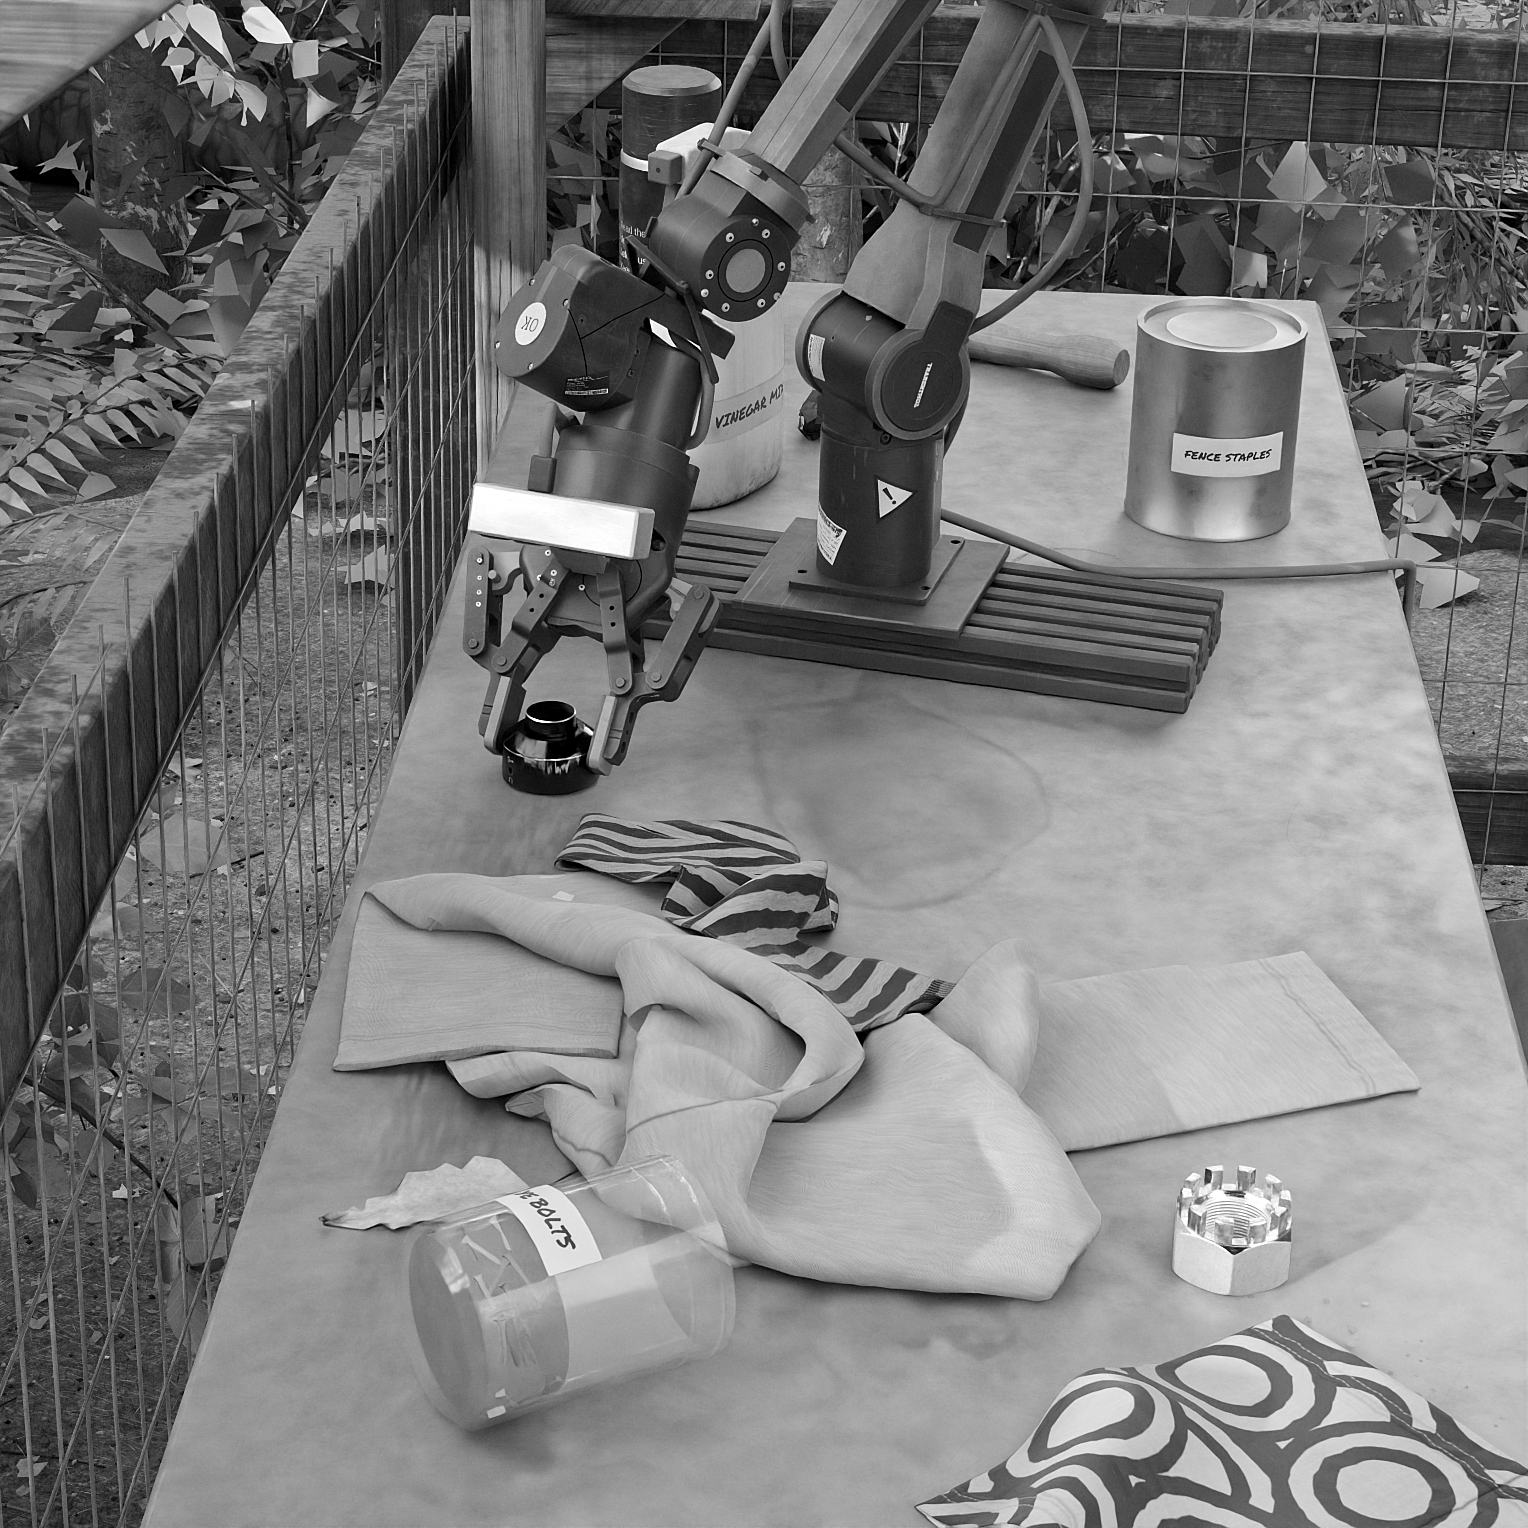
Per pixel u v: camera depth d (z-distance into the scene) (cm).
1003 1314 142.5
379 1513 130.4
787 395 236.4
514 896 166.6
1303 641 202.3
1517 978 294.7
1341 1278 145.3
